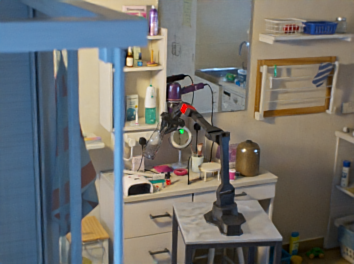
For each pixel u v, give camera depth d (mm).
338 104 4197
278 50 3894
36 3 1527
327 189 4364
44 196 1962
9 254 2001
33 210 1992
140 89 3589
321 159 4269
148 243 3398
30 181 1962
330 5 3955
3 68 1834
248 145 3579
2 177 1923
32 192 1974
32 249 2028
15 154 1919
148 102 3450
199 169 3505
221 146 3036
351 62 4144
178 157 3821
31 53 1831
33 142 1928
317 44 3997
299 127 4121
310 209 4353
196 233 2961
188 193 3400
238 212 3192
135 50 3438
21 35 903
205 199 3466
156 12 3320
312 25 3757
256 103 3923
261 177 3598
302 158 4202
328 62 3996
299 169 4218
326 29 3798
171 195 3361
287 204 4260
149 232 3382
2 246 1984
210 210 3230
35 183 1966
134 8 3370
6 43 898
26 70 1862
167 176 3427
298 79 4013
